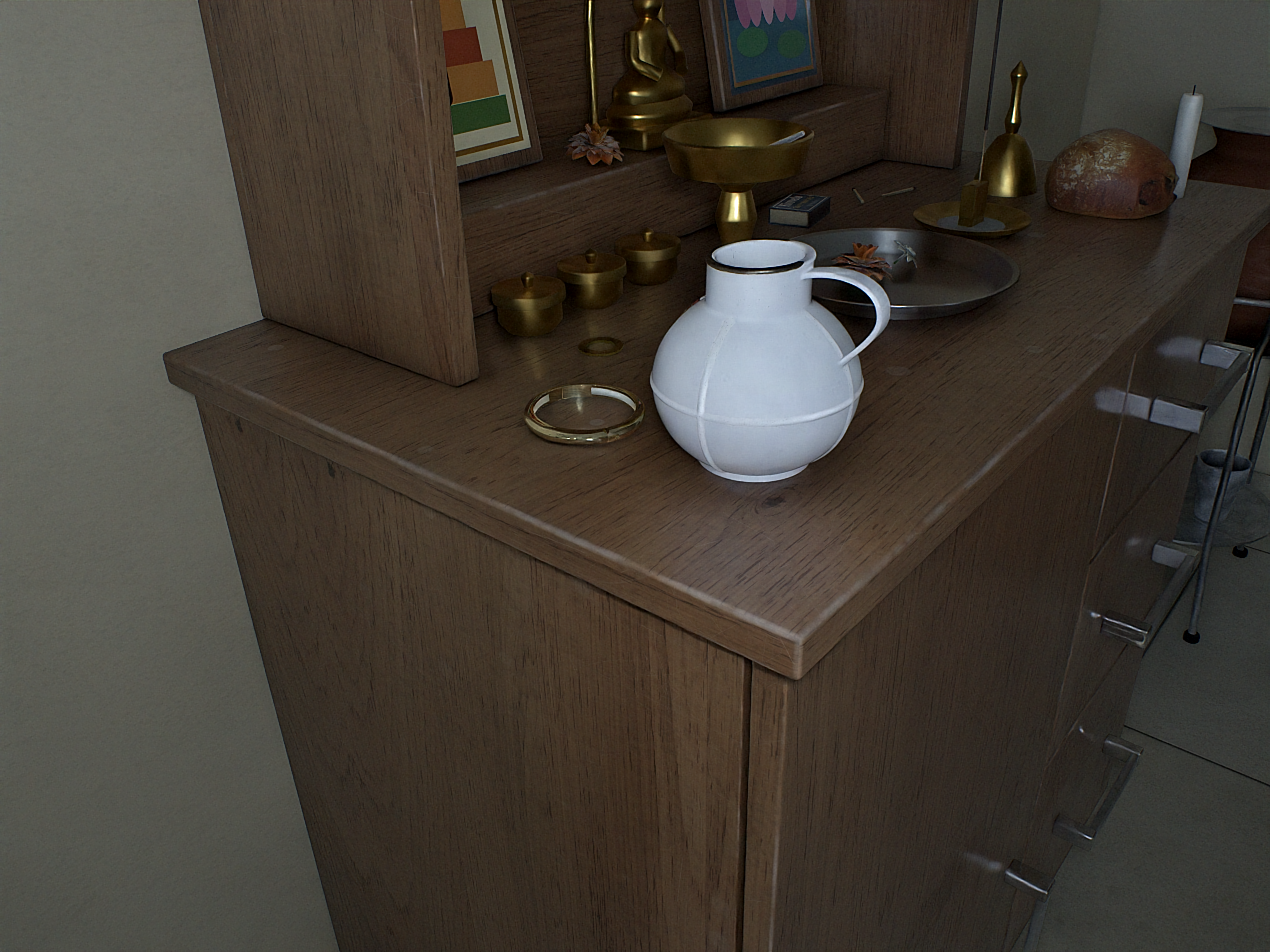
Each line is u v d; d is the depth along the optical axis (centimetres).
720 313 46.3
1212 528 156.0
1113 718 114.1
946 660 58.9
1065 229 83.3
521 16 79.1
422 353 60.4
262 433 64.4
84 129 59.0
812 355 45.3
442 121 53.2
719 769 47.6
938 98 99.9
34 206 58.1
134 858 76.2
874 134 103.1
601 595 48.2
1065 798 105.2
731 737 46.1
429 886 75.7
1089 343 62.6
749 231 57.9
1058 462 65.0
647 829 53.5
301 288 66.2
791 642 39.1
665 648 46.7
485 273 68.7
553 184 72.3
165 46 61.0
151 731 74.2
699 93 98.1
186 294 66.7
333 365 63.3
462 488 49.7
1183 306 73.3
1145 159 83.7
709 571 42.8
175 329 66.8
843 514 46.4
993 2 144.1
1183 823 130.8
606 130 81.9
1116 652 102.7
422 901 77.7
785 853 48.4
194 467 70.8
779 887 49.2
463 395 58.8
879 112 102.6
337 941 95.5
